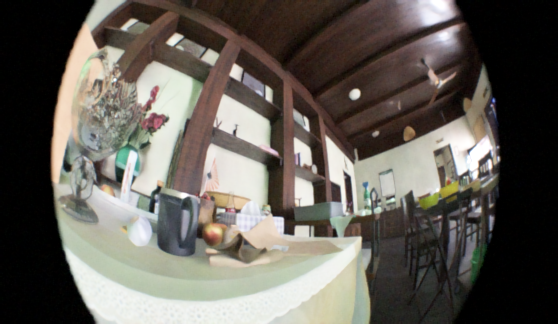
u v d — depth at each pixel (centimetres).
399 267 96.3
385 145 378.9
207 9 118.4
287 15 142.1
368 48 158.0
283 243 42.7
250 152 135.3
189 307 5.9
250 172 146.5
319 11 128.8
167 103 92.8
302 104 237.0
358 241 39.3
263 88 190.2
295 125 193.9
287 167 149.3
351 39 155.7
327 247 33.0
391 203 295.9
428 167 220.9
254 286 12.8
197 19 99.1
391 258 136.9
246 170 143.5
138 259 7.6
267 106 162.4
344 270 26.3
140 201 30.2
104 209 10.2
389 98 225.6
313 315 15.7
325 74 233.3
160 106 87.1
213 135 99.2
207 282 11.3
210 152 118.8
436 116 193.6
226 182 124.0
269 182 158.4
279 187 142.0
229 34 133.1
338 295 22.7
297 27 158.6
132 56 44.5
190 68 104.3
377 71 191.6
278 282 14.3
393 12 76.6
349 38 155.3
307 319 14.6
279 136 164.5
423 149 244.5
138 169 56.5
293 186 149.1
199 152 86.3
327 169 223.4
